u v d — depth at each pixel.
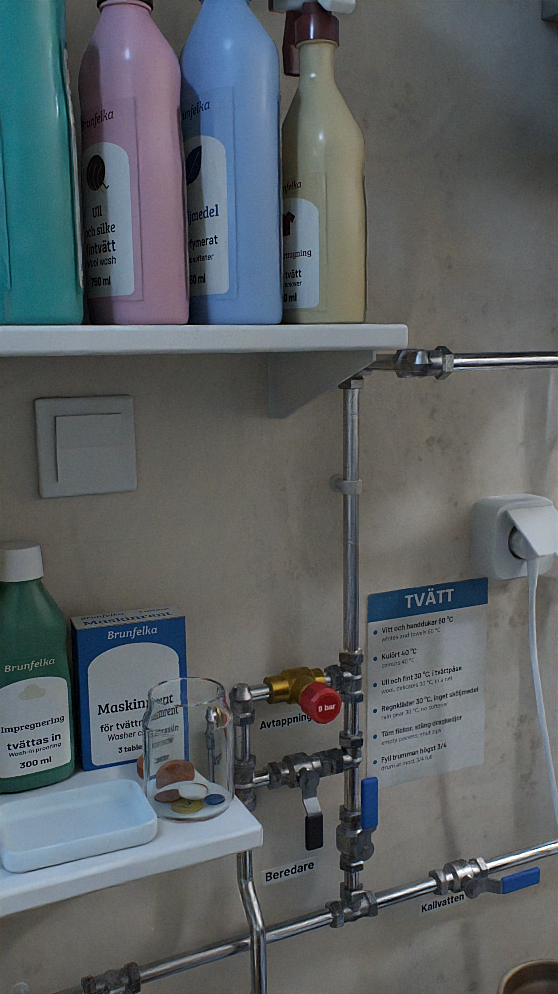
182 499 0.813
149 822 0.638
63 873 0.607
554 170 0.932
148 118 0.604
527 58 0.899
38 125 0.566
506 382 0.946
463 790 1.001
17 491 0.751
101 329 0.562
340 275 0.667
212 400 0.812
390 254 0.867
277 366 0.828
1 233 0.569
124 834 0.630
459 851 1.011
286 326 0.615
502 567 0.933
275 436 0.843
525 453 0.970
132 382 0.779
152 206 0.611
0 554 0.694
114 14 0.611
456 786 0.996
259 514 0.848
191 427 0.807
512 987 0.855
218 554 0.836
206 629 0.842
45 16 0.563
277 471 0.849
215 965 0.898
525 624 1.004
